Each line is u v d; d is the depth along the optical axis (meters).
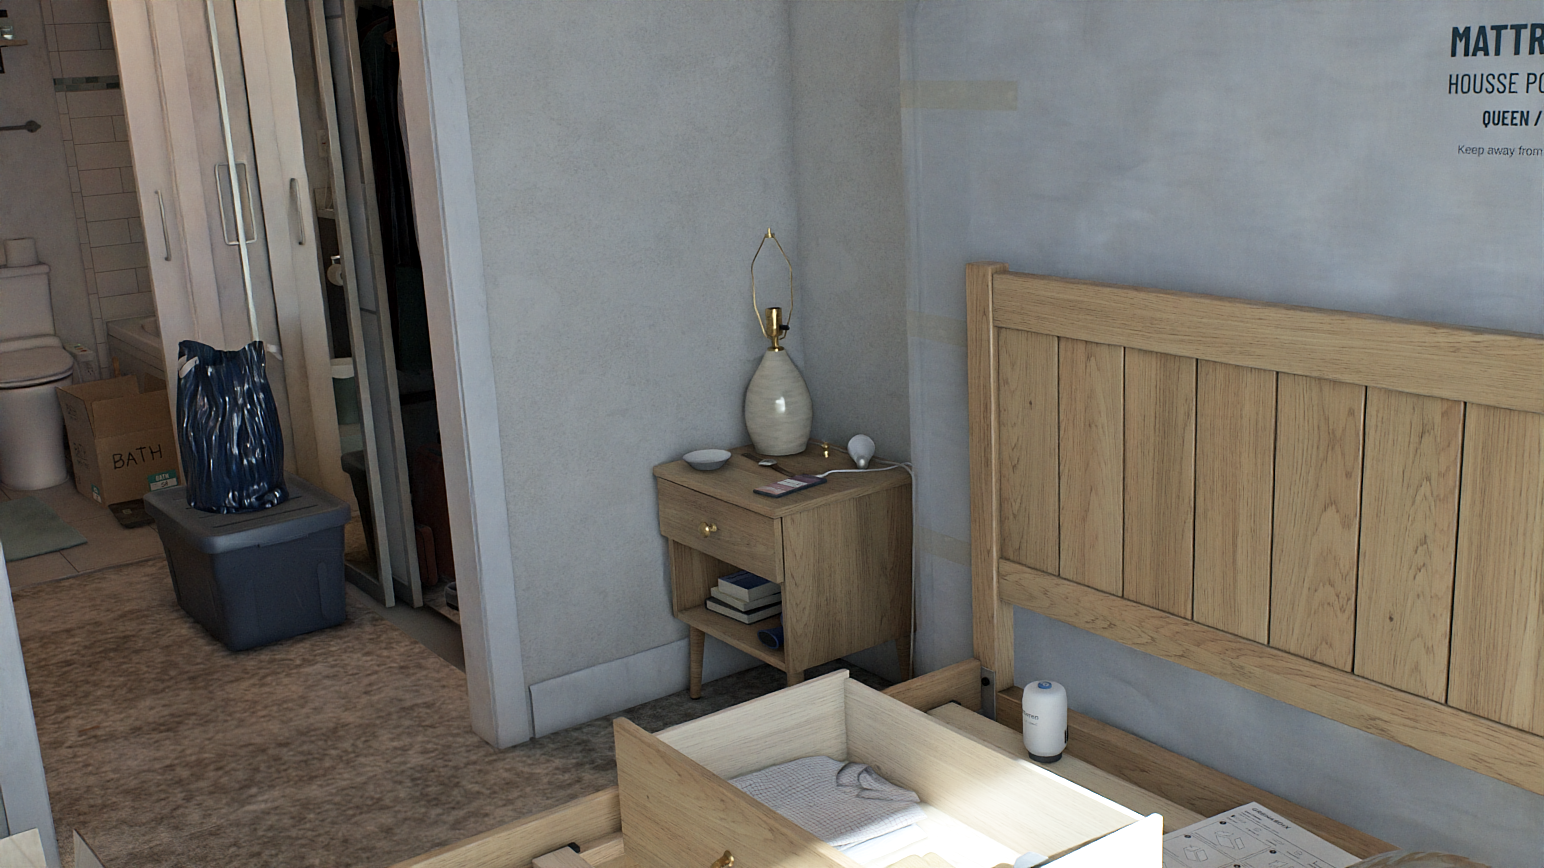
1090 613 2.474
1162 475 2.303
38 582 4.610
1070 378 2.420
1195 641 2.303
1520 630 1.880
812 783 2.258
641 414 3.404
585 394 3.312
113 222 6.241
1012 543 2.604
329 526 4.012
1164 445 2.289
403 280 4.275
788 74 3.474
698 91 3.344
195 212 4.612
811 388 3.637
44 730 3.556
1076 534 2.475
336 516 4.019
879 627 3.260
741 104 3.414
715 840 2.020
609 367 3.335
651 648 3.529
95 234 6.209
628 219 3.298
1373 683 2.062
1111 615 2.436
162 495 4.279
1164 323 2.232
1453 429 1.903
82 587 4.551
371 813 3.075
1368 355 1.969
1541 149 1.811
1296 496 2.112
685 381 3.456
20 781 2.756
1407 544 1.986
